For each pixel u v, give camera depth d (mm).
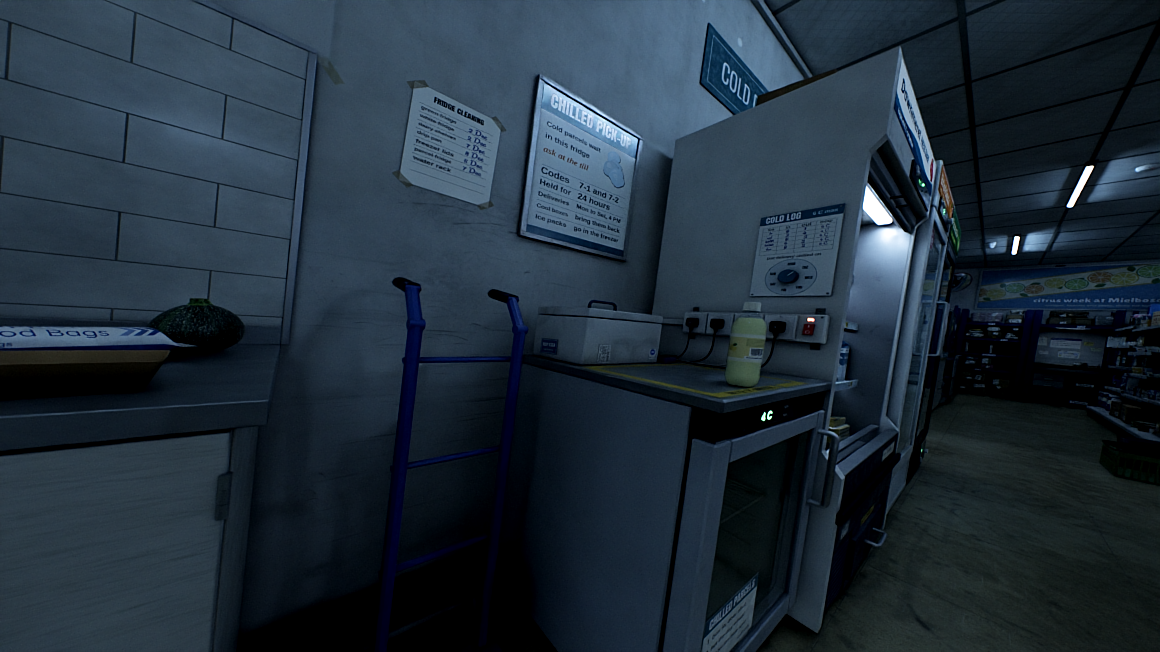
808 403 779
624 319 896
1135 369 3973
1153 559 1352
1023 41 1760
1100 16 1603
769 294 1002
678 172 1287
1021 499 1825
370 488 819
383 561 638
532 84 967
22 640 232
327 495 766
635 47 1194
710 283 1155
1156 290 5161
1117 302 5397
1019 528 1517
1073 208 3666
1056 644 918
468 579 993
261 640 713
